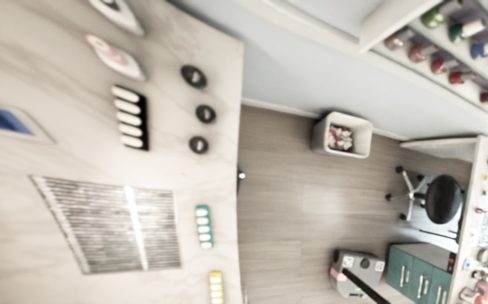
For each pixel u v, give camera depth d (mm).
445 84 586
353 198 1626
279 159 1245
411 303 2328
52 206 396
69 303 433
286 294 1500
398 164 1777
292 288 1517
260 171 1198
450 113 998
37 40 359
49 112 372
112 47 370
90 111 387
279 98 980
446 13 330
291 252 1450
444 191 1527
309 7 396
